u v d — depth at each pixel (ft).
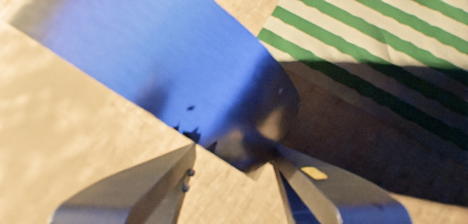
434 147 0.703
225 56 0.299
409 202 0.676
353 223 0.224
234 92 0.310
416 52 0.764
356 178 0.294
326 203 0.249
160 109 0.275
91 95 0.744
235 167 0.340
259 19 0.795
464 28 0.779
